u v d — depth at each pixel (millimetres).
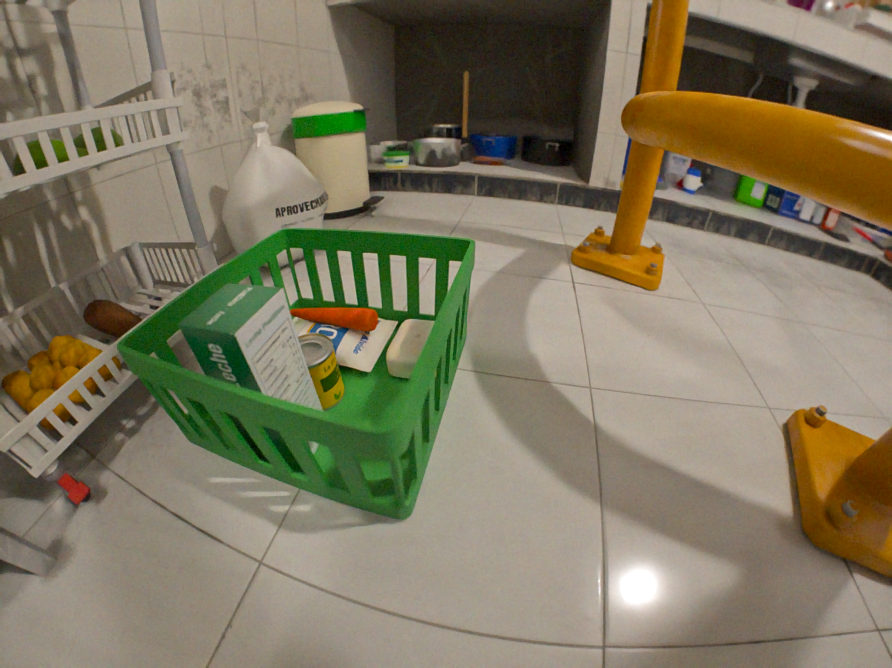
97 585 194
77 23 303
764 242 1094
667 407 426
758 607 198
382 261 510
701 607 212
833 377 451
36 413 212
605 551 274
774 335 569
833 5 765
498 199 1284
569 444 385
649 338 559
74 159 221
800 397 418
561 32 1363
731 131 235
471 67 1575
